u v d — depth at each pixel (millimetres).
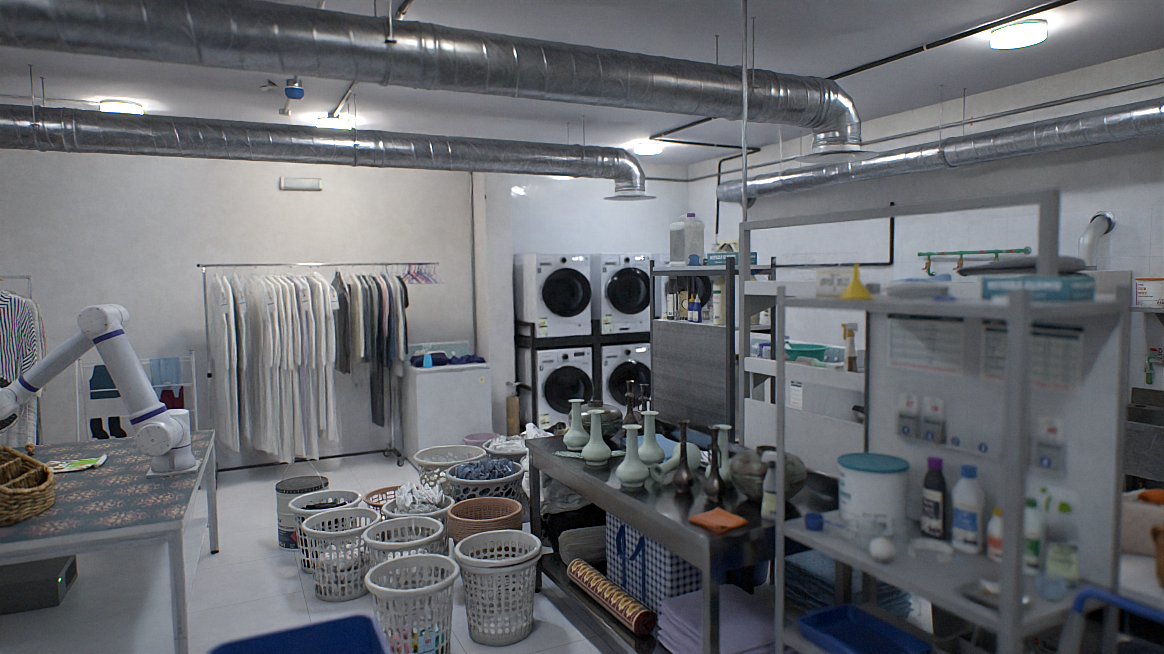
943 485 2306
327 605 3873
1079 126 4266
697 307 3843
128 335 6228
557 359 7282
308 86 4824
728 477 2989
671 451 3574
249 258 6612
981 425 2269
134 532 2836
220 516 5346
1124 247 4482
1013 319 1713
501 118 5910
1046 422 2084
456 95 5128
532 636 3509
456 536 3865
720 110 3682
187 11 2566
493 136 6678
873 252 6235
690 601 3019
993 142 4747
